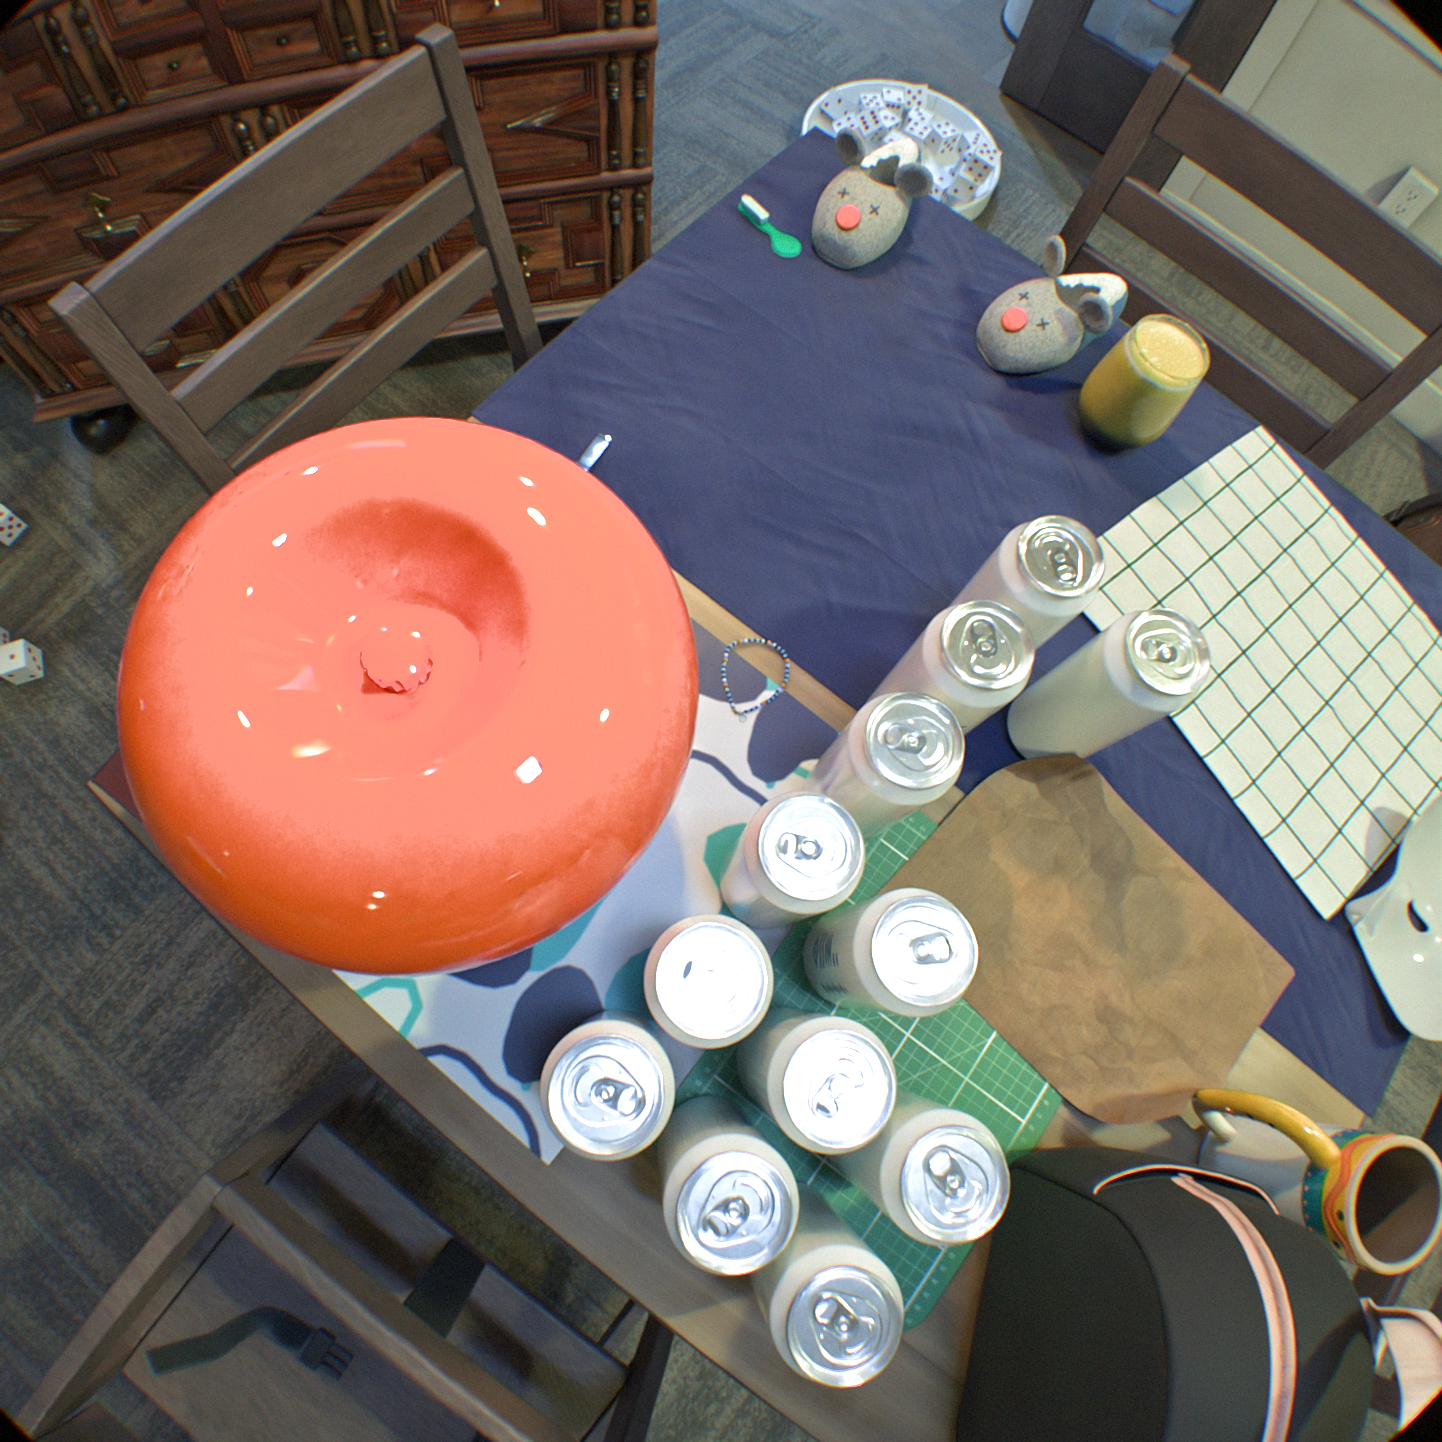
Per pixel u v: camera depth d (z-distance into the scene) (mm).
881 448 709
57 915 1234
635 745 412
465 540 428
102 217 1038
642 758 416
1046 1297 436
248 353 722
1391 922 610
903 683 527
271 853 371
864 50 1966
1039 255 1793
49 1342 1045
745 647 647
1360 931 608
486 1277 720
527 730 391
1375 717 672
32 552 1406
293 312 736
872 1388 503
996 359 731
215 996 1223
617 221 1314
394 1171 1175
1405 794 650
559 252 1354
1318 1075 583
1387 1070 586
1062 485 713
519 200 1231
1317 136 1438
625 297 735
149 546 1426
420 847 375
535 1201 523
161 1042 1196
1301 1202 453
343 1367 679
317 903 375
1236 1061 582
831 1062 408
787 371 725
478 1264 709
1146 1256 374
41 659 1348
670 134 1814
